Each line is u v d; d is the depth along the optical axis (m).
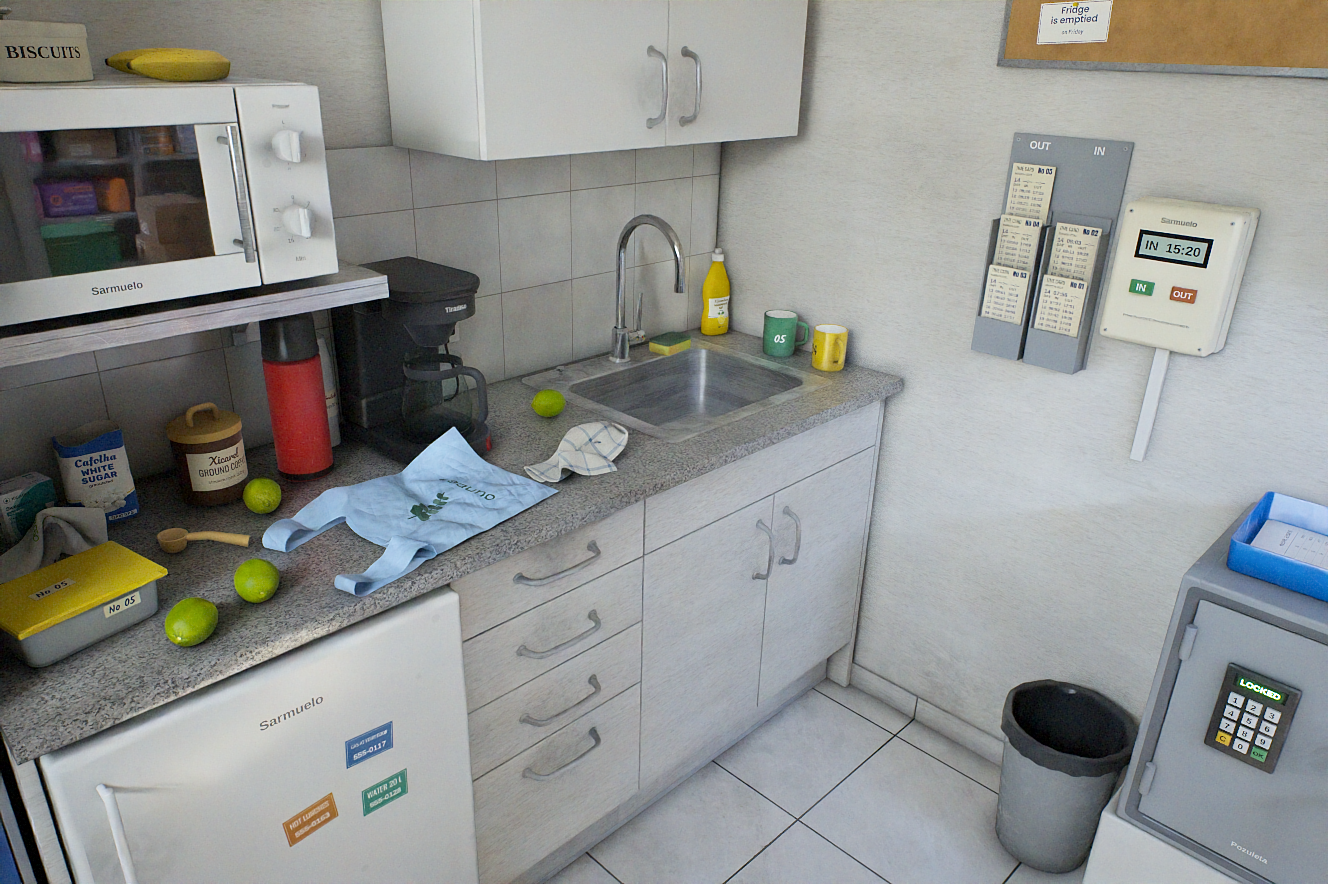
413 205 1.825
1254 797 1.485
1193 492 1.804
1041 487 2.024
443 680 1.430
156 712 1.141
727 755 2.300
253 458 1.697
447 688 1.441
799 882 1.957
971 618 2.240
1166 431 1.809
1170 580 1.879
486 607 1.505
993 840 2.072
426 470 1.634
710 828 2.086
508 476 1.637
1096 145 1.758
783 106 2.066
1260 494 1.721
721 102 1.925
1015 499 2.075
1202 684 1.497
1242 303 1.660
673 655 1.921
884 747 2.339
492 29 1.505
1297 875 1.470
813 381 2.143
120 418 1.559
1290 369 1.635
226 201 1.209
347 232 1.745
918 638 2.369
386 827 1.437
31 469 1.487
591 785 1.852
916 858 2.021
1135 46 1.657
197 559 1.369
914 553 2.308
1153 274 1.657
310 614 1.246
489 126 1.554
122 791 1.115
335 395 1.732
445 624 1.400
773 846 2.043
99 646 1.171
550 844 1.814
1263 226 1.607
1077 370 1.871
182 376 1.610
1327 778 1.401
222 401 1.672
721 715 2.129
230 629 1.211
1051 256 1.846
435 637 1.393
